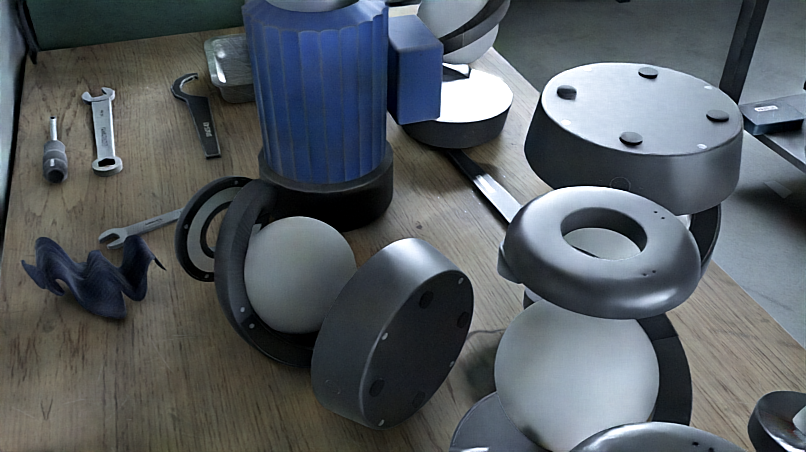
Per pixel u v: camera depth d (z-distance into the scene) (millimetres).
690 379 464
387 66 779
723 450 297
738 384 646
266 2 706
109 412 621
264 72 727
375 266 540
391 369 548
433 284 546
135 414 620
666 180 477
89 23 1240
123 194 869
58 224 824
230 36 1136
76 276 732
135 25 1265
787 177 2455
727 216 2286
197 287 743
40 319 707
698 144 481
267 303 604
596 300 372
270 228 623
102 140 952
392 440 600
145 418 617
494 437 549
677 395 461
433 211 844
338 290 613
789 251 2154
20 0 884
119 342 684
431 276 541
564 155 500
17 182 888
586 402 426
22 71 1154
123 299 715
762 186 2414
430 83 775
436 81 776
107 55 1165
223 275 604
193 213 658
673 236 405
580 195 435
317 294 602
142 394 636
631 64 574
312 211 791
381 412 563
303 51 690
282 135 756
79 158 930
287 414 620
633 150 476
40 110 1026
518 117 1013
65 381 647
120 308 714
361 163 781
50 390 640
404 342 547
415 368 577
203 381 648
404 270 539
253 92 1034
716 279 753
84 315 711
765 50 3231
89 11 1229
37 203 855
